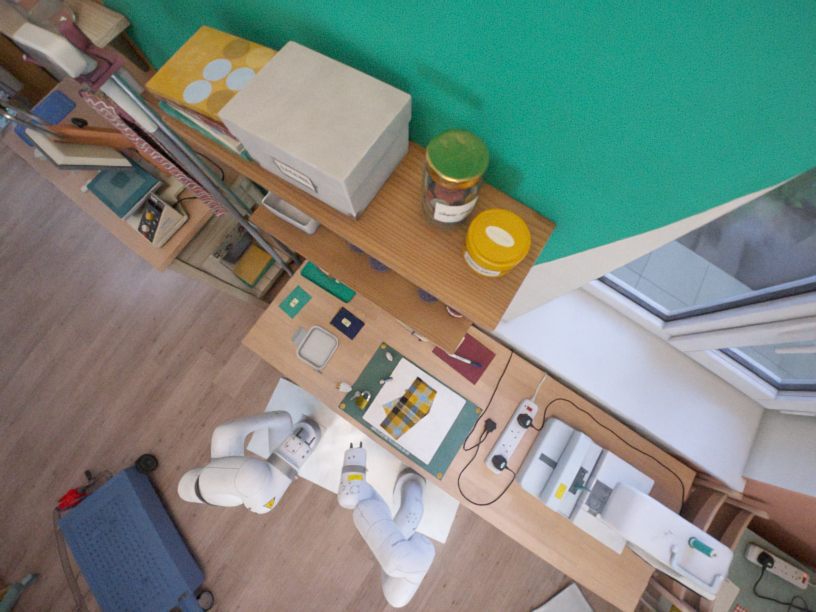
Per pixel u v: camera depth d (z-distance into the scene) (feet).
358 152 1.047
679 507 3.087
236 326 6.033
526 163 1.141
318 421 3.792
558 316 2.938
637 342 2.883
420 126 1.307
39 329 5.979
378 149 1.111
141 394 5.702
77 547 4.520
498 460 3.023
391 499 3.590
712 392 2.772
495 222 1.159
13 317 6.034
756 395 2.554
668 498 3.109
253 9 1.234
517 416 3.204
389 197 1.346
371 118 1.082
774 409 2.644
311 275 3.659
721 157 0.722
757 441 2.631
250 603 4.900
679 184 0.852
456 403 3.322
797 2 0.432
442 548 5.146
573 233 1.316
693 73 0.619
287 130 1.069
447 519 3.542
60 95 3.876
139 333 5.982
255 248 5.456
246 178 3.699
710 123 0.677
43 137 2.391
